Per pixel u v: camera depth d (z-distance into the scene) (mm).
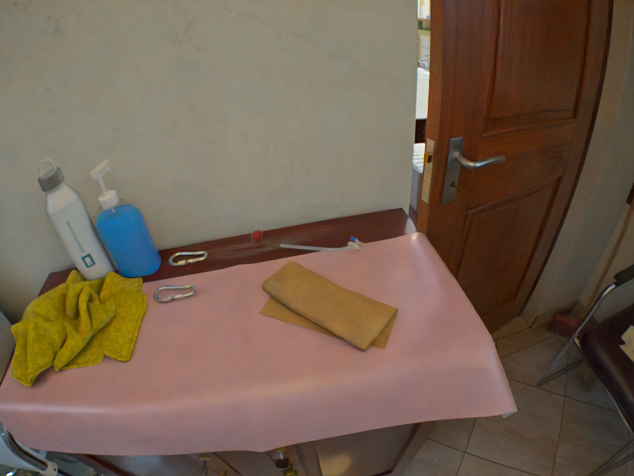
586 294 1343
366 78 512
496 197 805
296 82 499
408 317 451
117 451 376
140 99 460
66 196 451
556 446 948
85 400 360
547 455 931
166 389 380
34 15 314
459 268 937
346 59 487
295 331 451
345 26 451
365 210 683
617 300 1127
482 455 1007
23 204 506
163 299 503
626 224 978
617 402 680
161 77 447
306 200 643
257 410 371
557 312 1404
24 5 295
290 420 381
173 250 622
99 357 416
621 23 570
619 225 1080
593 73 704
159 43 412
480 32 498
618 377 701
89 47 382
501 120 671
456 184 697
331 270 542
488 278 1066
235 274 546
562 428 999
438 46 503
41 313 421
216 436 379
